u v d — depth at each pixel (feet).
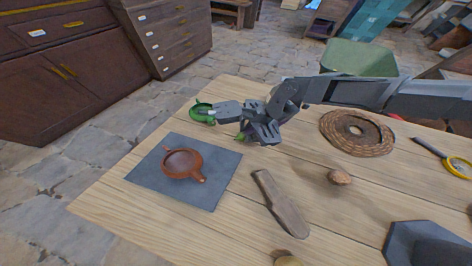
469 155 1.363
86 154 3.517
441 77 2.762
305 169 1.161
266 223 0.919
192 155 1.094
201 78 5.701
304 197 1.031
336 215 0.975
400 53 8.592
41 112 3.101
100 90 3.895
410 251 0.860
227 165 1.096
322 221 0.948
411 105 0.392
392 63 3.814
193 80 5.589
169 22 4.228
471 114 0.334
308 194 1.045
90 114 4.109
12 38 2.369
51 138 3.600
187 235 0.855
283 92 0.660
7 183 3.026
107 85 3.985
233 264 0.793
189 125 1.345
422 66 7.738
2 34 2.275
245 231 0.886
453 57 2.719
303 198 1.026
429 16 10.744
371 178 1.154
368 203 1.037
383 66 4.006
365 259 0.846
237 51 7.284
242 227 0.897
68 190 3.025
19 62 2.515
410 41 9.944
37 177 3.135
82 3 2.841
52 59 2.834
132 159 1.110
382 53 4.326
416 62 7.998
